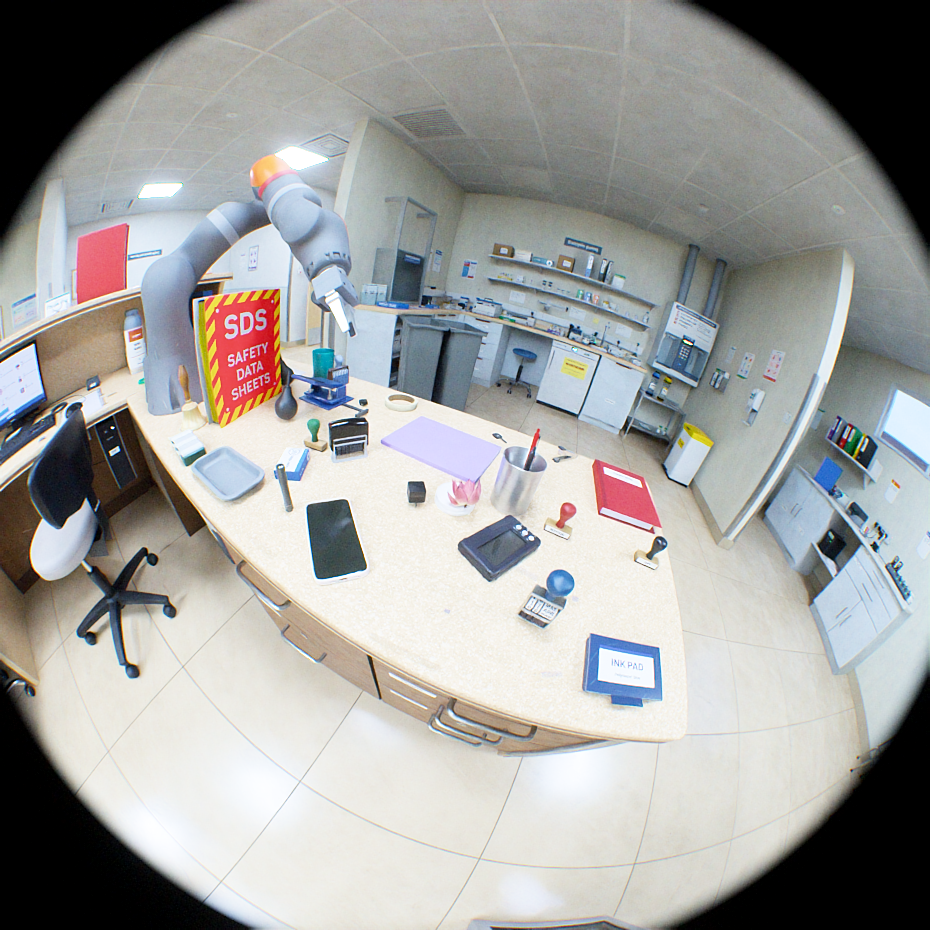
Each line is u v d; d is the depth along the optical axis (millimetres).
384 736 615
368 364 2437
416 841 308
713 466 2156
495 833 352
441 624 307
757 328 1619
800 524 1573
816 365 874
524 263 3071
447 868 226
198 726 383
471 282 3569
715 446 2200
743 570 1500
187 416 478
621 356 2986
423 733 651
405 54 432
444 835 339
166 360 468
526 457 516
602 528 512
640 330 3033
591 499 589
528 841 319
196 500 351
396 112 1071
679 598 1265
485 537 417
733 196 851
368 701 707
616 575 414
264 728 501
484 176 2274
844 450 1167
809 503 1507
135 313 575
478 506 504
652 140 798
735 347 2024
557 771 552
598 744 283
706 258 2177
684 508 2126
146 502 1000
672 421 3357
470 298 3642
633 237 2486
